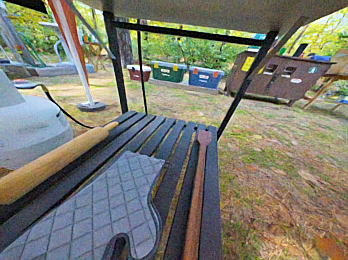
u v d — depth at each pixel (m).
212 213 0.259
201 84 2.204
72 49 0.772
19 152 0.408
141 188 0.238
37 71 1.714
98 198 0.212
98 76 2.327
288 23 0.283
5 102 0.369
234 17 0.295
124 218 0.191
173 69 2.084
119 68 0.509
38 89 1.304
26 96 0.457
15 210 0.224
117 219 0.189
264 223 0.436
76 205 0.198
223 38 0.380
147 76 2.434
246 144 0.885
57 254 0.150
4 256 0.143
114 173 0.259
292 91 1.991
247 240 0.386
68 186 0.269
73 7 0.306
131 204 0.210
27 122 0.388
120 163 0.284
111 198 0.215
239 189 0.547
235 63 2.265
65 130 0.522
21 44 1.763
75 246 0.158
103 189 0.227
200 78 2.132
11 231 0.195
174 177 0.325
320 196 0.569
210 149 0.454
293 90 1.978
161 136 0.486
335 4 0.190
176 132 0.528
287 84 1.940
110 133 0.460
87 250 0.156
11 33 1.668
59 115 0.492
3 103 0.366
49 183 0.270
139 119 0.598
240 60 1.888
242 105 1.844
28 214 0.217
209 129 0.593
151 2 0.280
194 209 0.243
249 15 0.272
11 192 0.214
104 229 0.177
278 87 1.992
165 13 0.336
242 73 1.960
